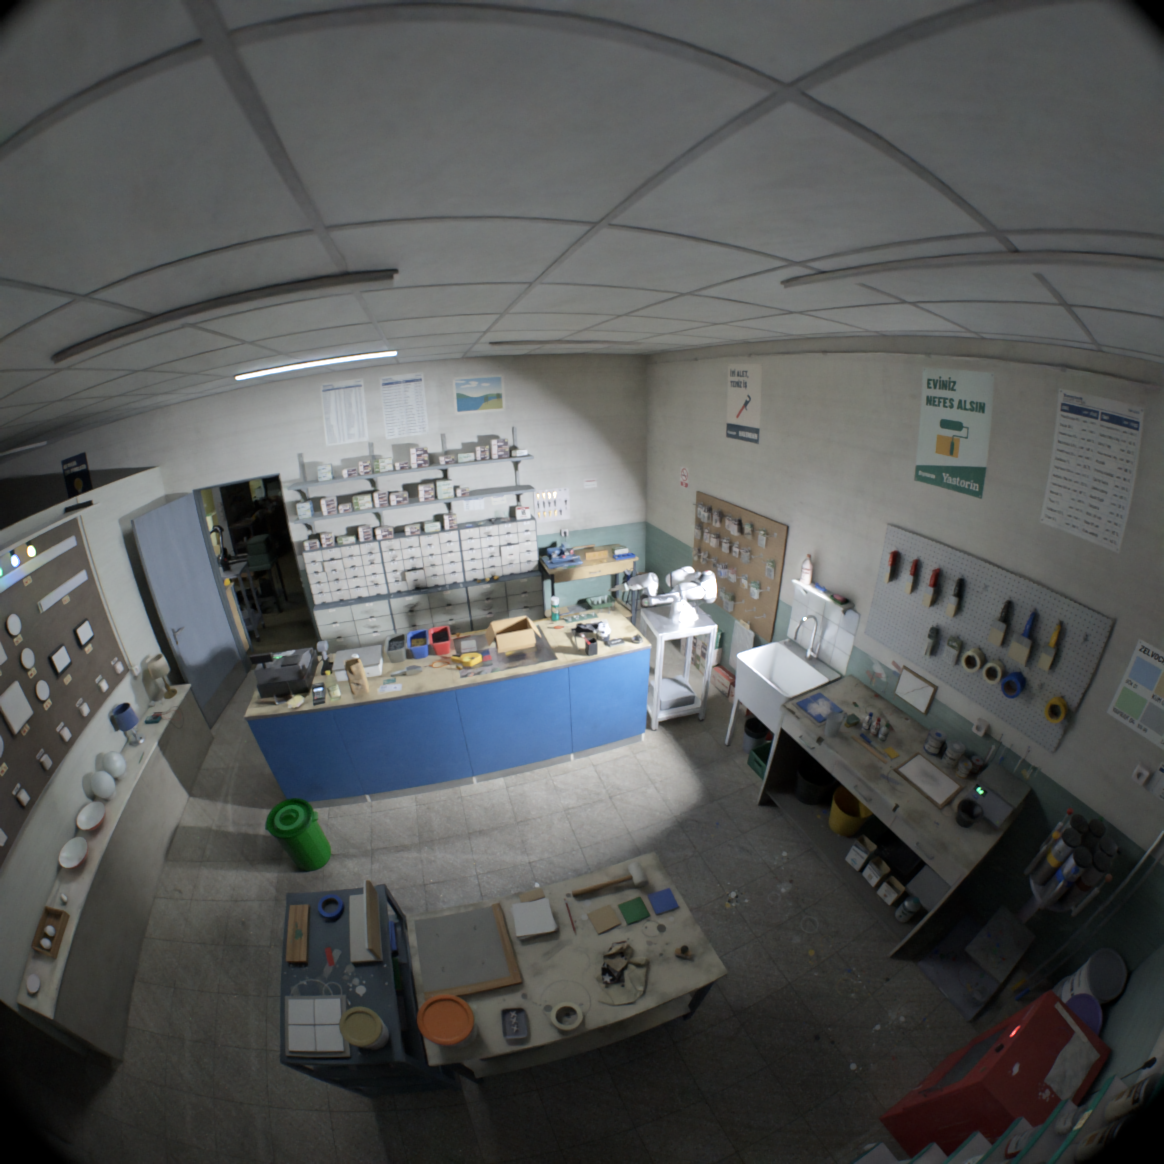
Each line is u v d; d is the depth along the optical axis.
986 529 1.626
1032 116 0.169
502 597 4.589
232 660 3.922
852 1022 1.224
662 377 4.341
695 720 3.620
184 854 2.044
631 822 2.696
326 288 1.002
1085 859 0.779
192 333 1.139
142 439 3.107
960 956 1.296
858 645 2.524
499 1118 0.989
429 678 2.761
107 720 2.070
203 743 3.009
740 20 0.213
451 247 0.936
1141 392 0.756
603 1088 1.147
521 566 4.671
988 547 1.625
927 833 1.416
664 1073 1.196
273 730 2.388
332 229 0.684
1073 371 1.034
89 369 1.012
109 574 2.402
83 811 1.493
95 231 0.326
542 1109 1.046
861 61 0.222
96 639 2.100
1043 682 1.336
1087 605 1.134
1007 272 0.595
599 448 4.754
